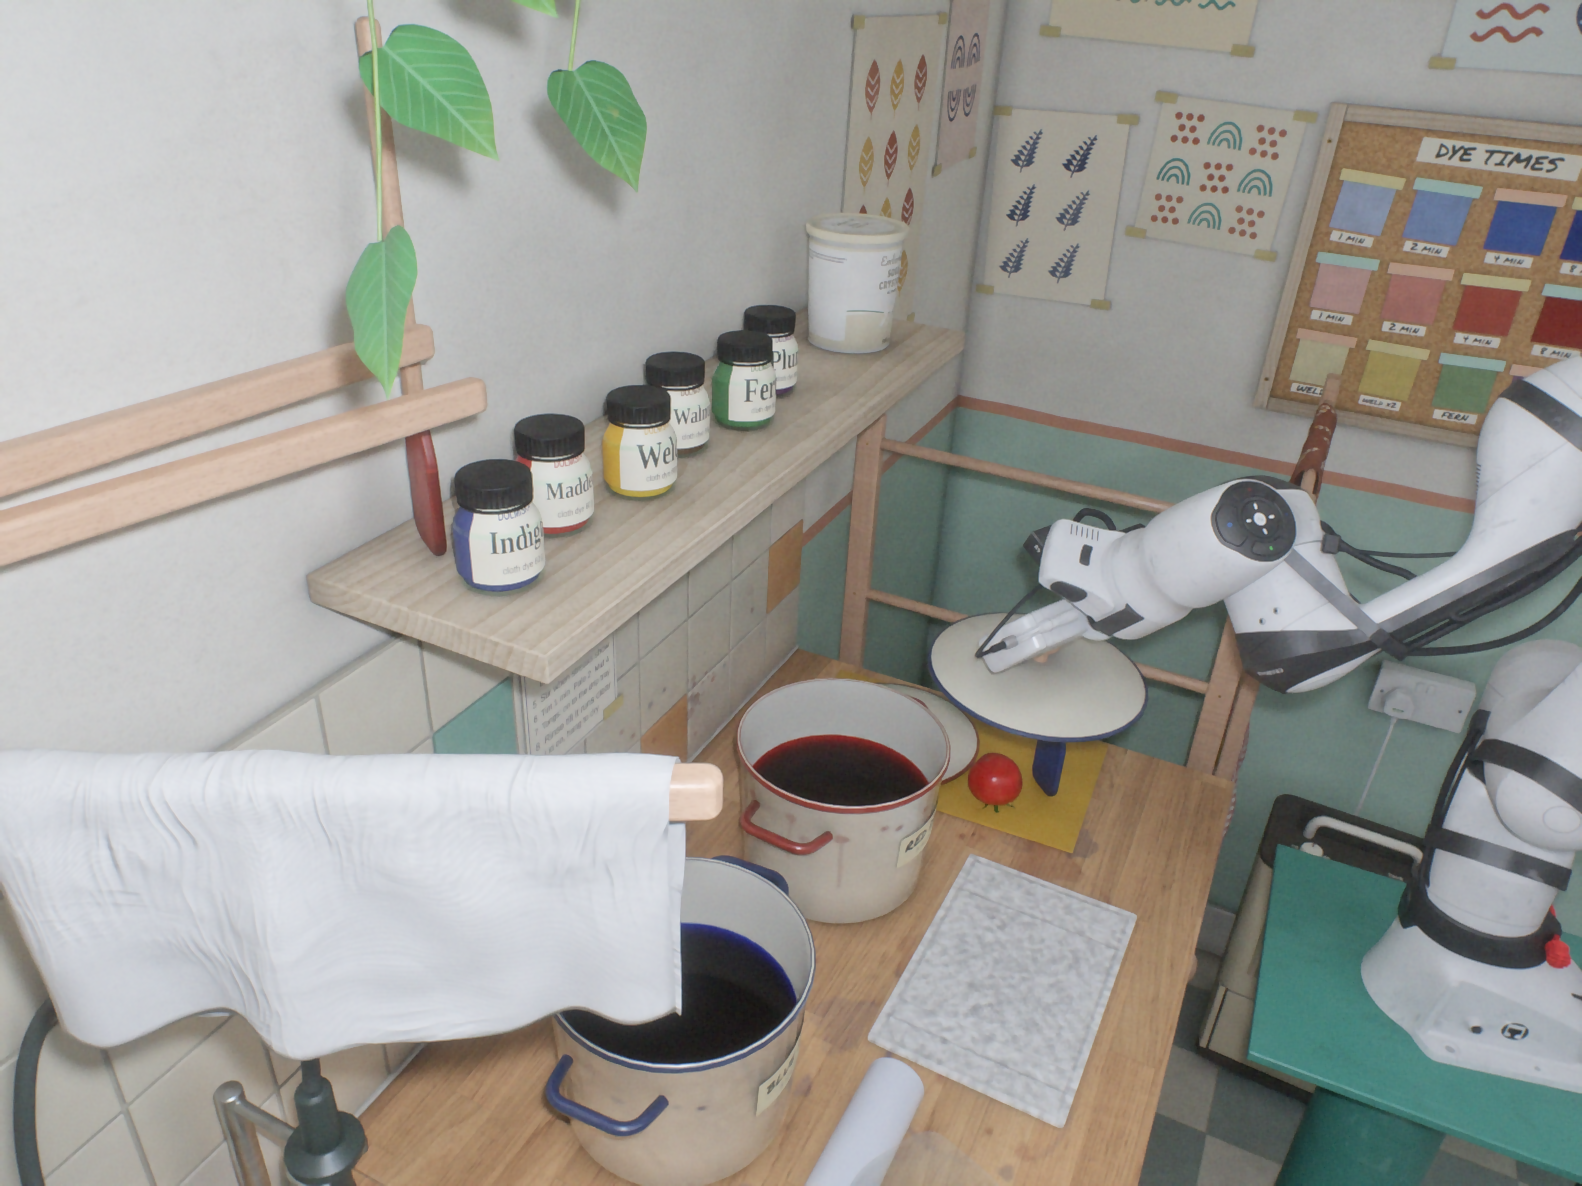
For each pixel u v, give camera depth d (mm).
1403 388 1765
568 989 489
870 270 1200
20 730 625
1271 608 954
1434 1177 1966
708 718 1437
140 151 601
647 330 1093
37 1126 689
